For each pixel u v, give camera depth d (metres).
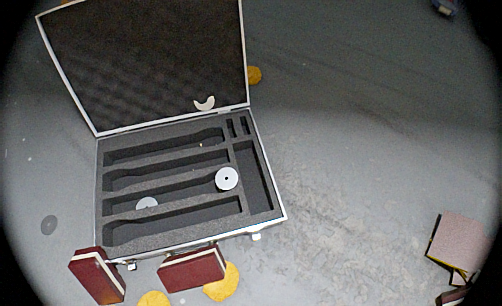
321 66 0.783
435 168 0.586
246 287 0.444
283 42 0.849
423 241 0.488
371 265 0.465
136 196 0.502
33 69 0.782
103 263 0.383
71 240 0.477
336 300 0.431
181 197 0.525
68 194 0.533
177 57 0.484
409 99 0.715
